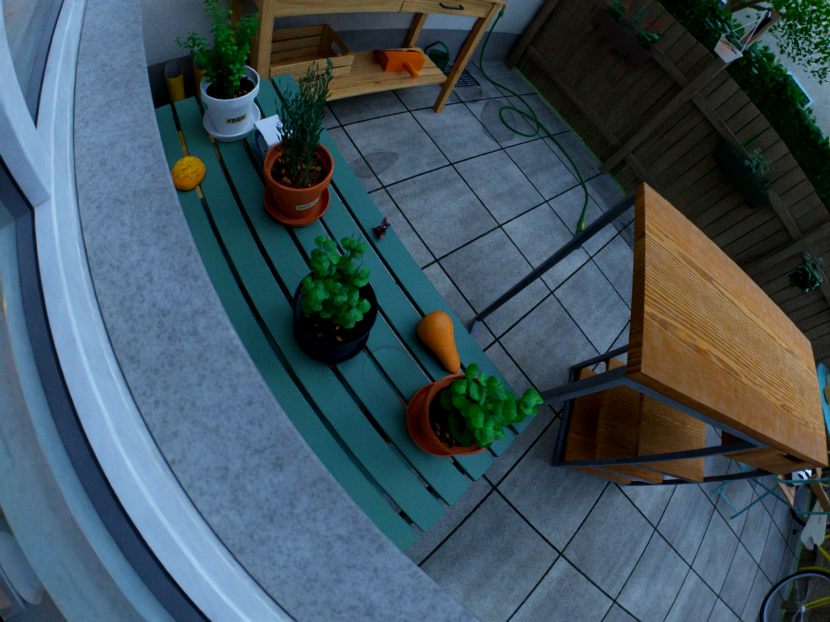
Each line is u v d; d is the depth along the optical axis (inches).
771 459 30.93
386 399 21.83
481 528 44.60
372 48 70.18
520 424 25.99
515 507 48.72
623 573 50.85
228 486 7.93
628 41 78.21
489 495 47.79
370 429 20.37
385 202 61.84
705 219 95.01
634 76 88.89
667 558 56.66
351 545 9.10
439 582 37.65
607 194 102.92
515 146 89.91
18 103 2.82
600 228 37.26
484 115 89.50
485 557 42.52
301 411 18.58
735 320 30.45
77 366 4.91
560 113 108.93
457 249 65.69
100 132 8.82
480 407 17.62
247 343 18.43
